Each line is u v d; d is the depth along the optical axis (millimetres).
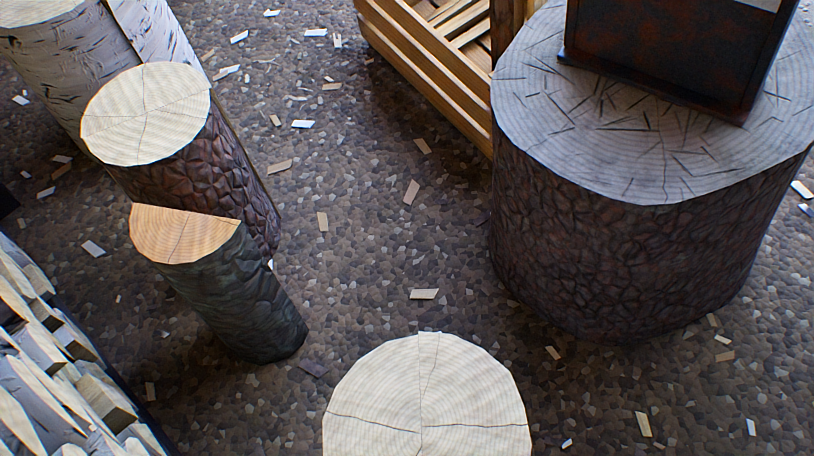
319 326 1062
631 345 990
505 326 1026
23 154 1309
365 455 649
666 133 745
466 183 1157
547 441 936
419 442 648
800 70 763
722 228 788
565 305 955
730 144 729
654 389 956
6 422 463
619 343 985
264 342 983
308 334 1058
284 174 1212
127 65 1093
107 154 867
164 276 833
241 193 994
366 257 1111
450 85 1109
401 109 1253
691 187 710
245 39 1388
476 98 1069
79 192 1248
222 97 1317
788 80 759
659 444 918
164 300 1119
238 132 1273
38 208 1241
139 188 900
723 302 989
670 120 752
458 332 1030
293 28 1386
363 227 1140
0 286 762
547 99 787
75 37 1014
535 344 1008
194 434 1005
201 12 1439
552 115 775
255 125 1276
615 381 967
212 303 867
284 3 1420
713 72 724
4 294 748
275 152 1240
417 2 1346
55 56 1030
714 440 916
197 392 1037
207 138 889
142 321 1106
